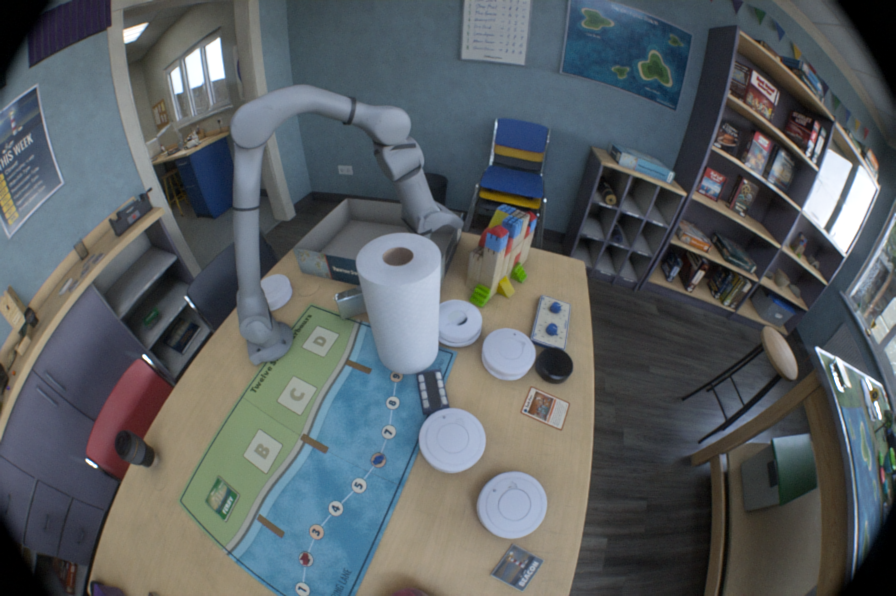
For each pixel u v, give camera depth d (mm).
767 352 648
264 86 1500
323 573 258
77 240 549
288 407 451
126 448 230
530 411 472
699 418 1093
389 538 315
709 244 1375
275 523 301
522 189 1525
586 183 1633
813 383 337
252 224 366
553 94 1431
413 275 368
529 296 679
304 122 2042
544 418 461
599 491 921
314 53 1546
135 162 794
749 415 1023
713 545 489
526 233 658
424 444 398
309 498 343
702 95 922
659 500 832
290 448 397
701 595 388
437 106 1726
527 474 392
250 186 328
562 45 1170
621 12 843
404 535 321
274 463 373
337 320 603
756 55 448
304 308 627
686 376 1299
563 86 1369
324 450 404
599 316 1642
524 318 629
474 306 603
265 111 263
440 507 355
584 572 671
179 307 1083
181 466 321
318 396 474
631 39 950
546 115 1551
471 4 1113
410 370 510
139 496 237
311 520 317
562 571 269
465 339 556
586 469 389
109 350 630
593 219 1838
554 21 1067
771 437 856
